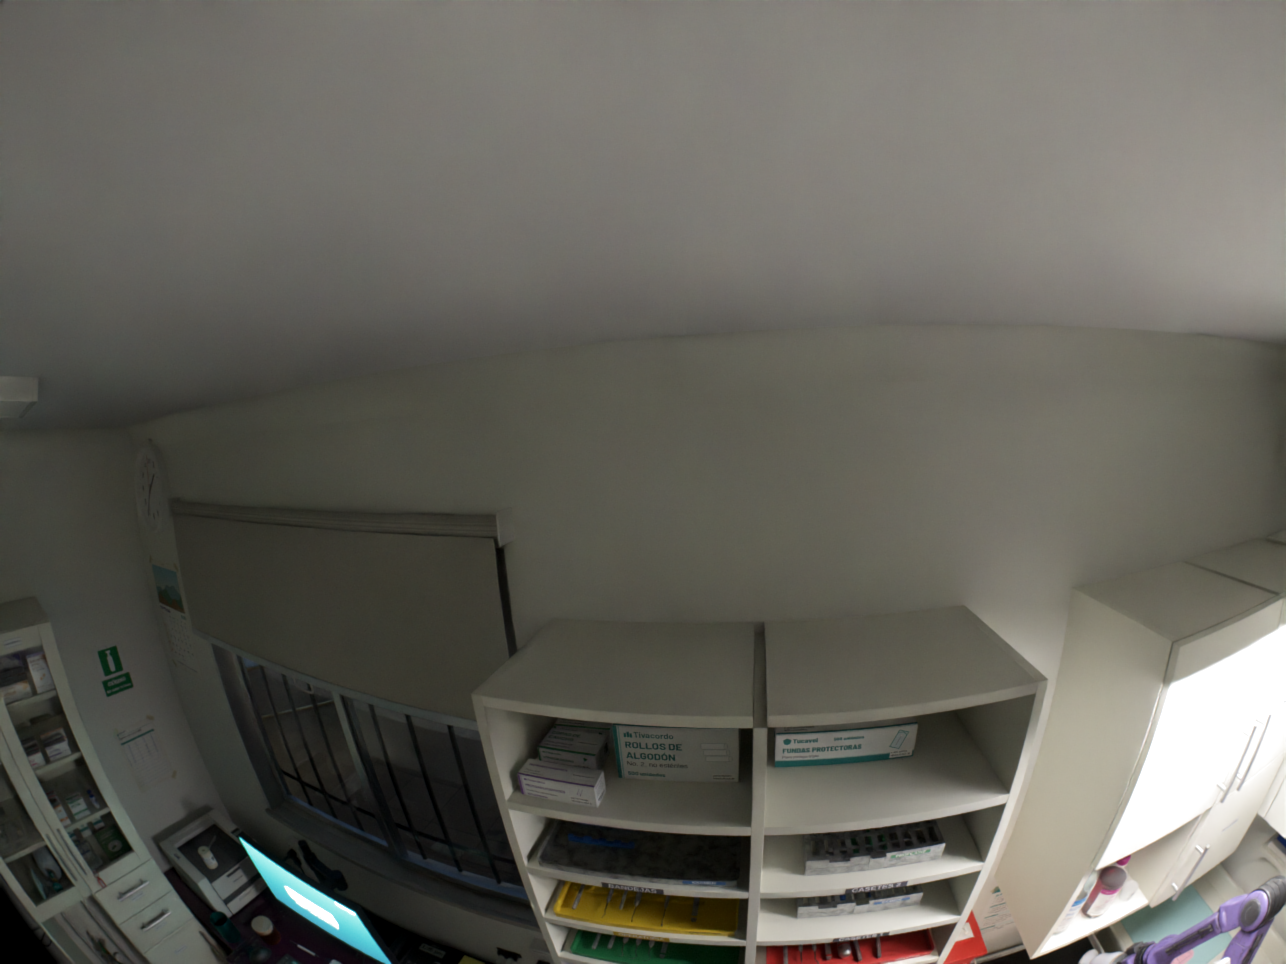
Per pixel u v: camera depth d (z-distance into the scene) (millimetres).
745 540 757
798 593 746
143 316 262
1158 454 630
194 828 825
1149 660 429
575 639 716
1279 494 545
